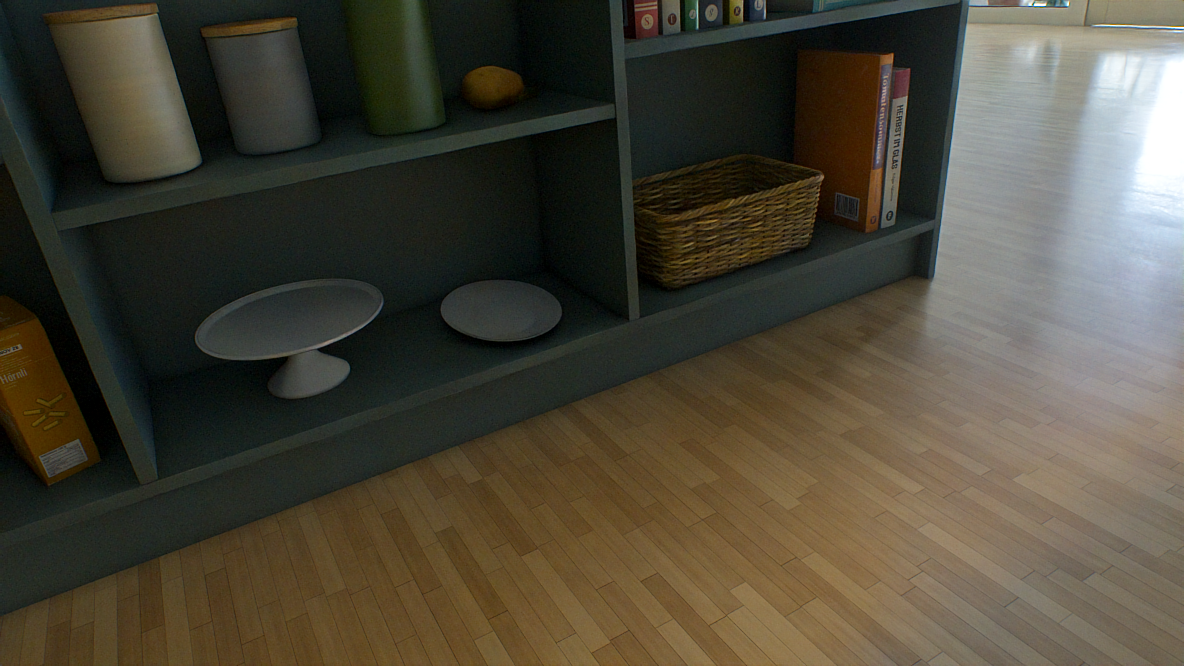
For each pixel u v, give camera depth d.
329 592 0.844
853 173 1.341
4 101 0.681
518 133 0.933
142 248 1.011
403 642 0.773
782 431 1.042
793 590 0.789
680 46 1.003
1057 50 3.590
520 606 0.802
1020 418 1.022
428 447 1.056
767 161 1.371
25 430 0.837
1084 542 0.814
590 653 0.741
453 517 0.940
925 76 1.322
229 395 1.024
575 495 0.958
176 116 0.815
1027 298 1.334
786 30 1.080
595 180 1.088
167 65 0.803
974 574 0.788
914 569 0.801
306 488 0.986
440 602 0.817
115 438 0.950
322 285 1.104
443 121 0.951
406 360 1.070
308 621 0.809
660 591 0.804
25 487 0.870
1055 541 0.819
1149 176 1.860
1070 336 1.204
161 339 1.062
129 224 0.993
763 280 1.225
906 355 1.196
